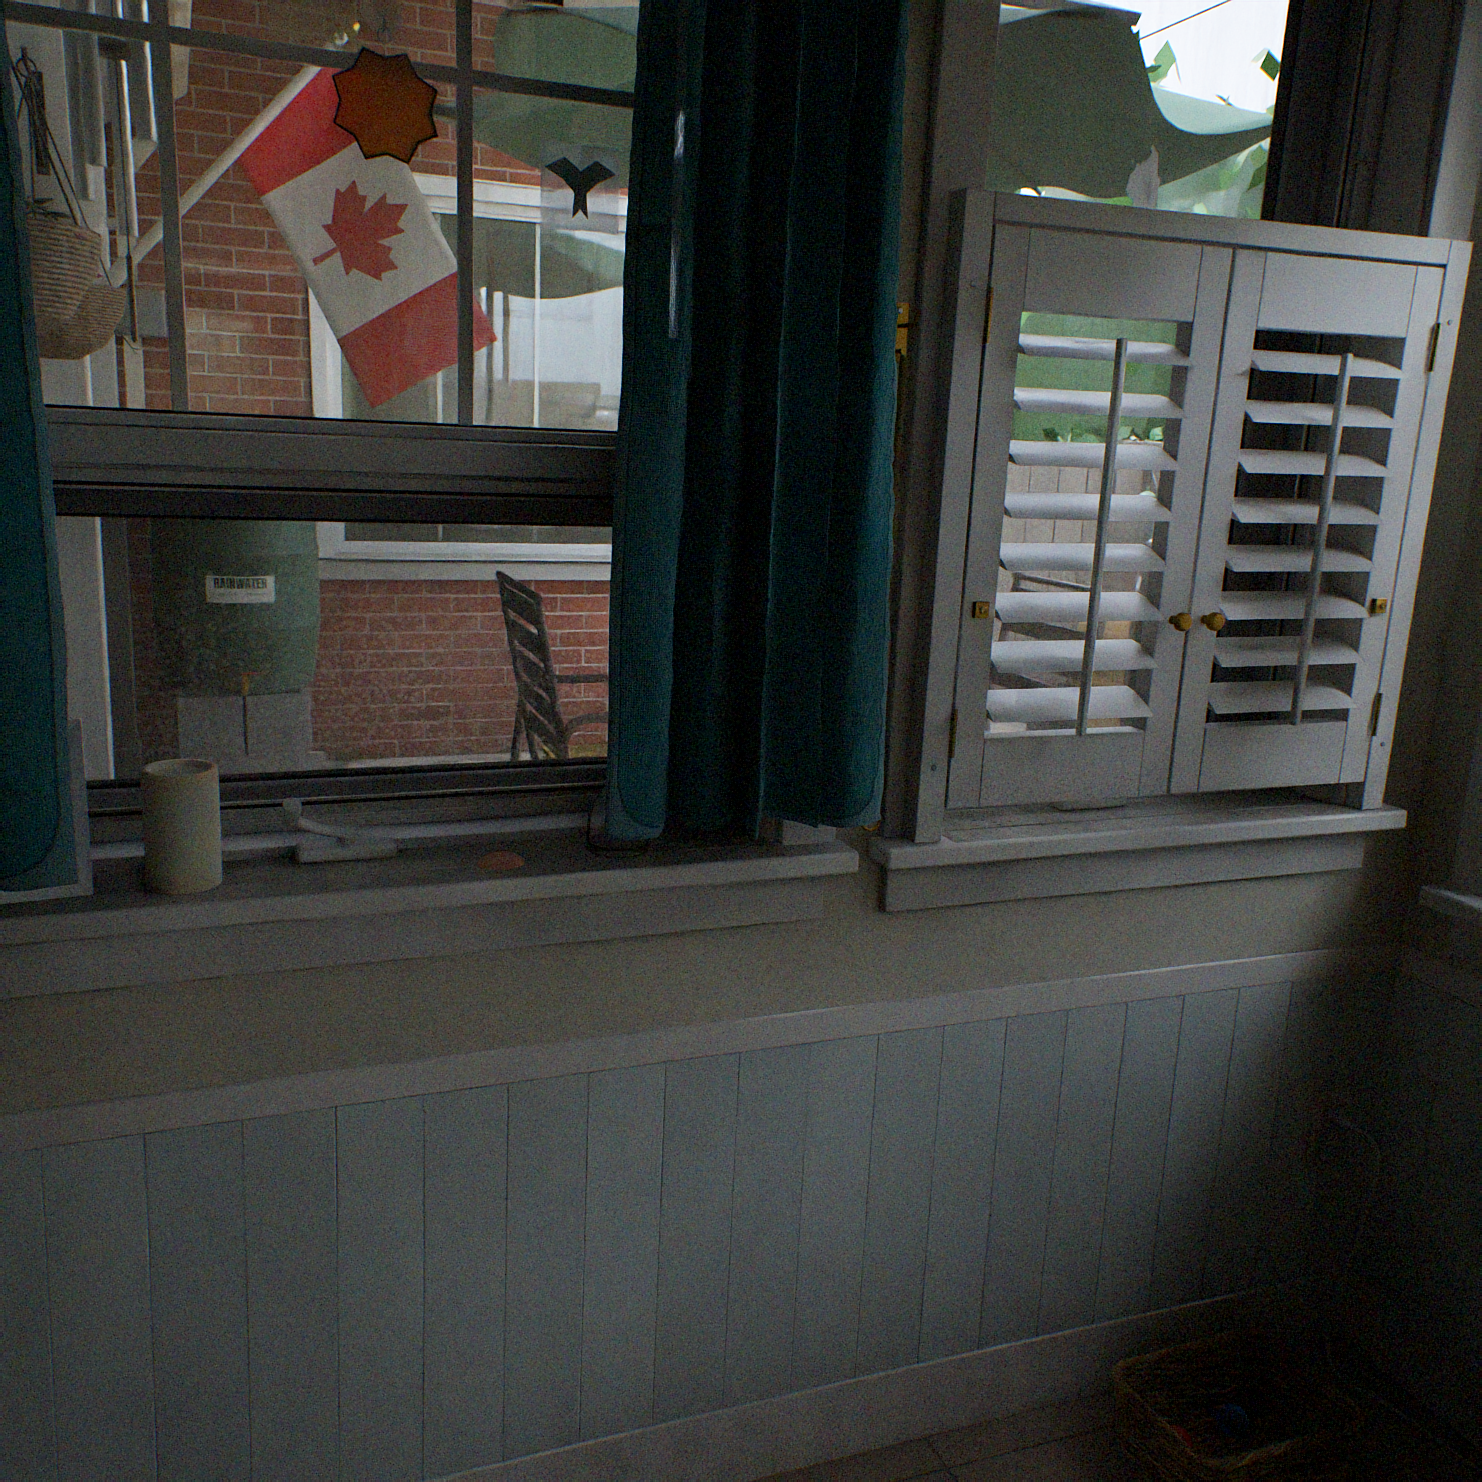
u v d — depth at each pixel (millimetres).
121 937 1320
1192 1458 1685
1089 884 1727
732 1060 1609
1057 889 1711
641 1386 1663
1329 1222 2037
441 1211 1517
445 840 1508
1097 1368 1929
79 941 1307
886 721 1581
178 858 1312
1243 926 1854
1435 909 1838
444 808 1500
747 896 1555
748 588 1441
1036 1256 1846
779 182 1298
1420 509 1743
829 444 1393
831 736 1492
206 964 1354
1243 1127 1932
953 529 1510
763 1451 1749
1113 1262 1899
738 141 1285
